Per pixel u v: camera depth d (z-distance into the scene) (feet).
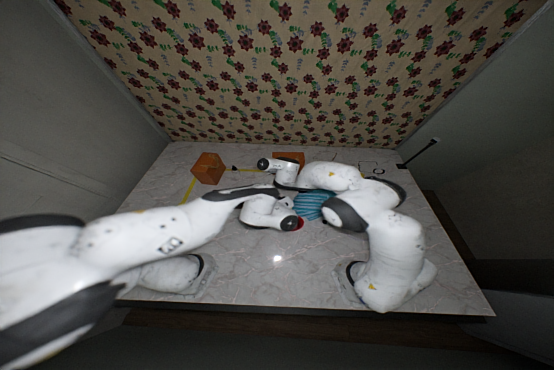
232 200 1.182
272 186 1.653
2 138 2.038
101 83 3.074
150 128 4.259
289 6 2.028
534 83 2.818
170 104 3.397
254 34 2.291
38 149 2.374
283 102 3.248
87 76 2.855
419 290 1.406
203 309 2.196
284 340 3.717
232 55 2.541
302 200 3.116
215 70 2.752
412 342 3.855
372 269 1.425
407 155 4.791
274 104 3.315
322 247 2.726
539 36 2.268
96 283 0.649
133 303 2.223
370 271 1.446
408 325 4.046
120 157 3.560
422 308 2.235
